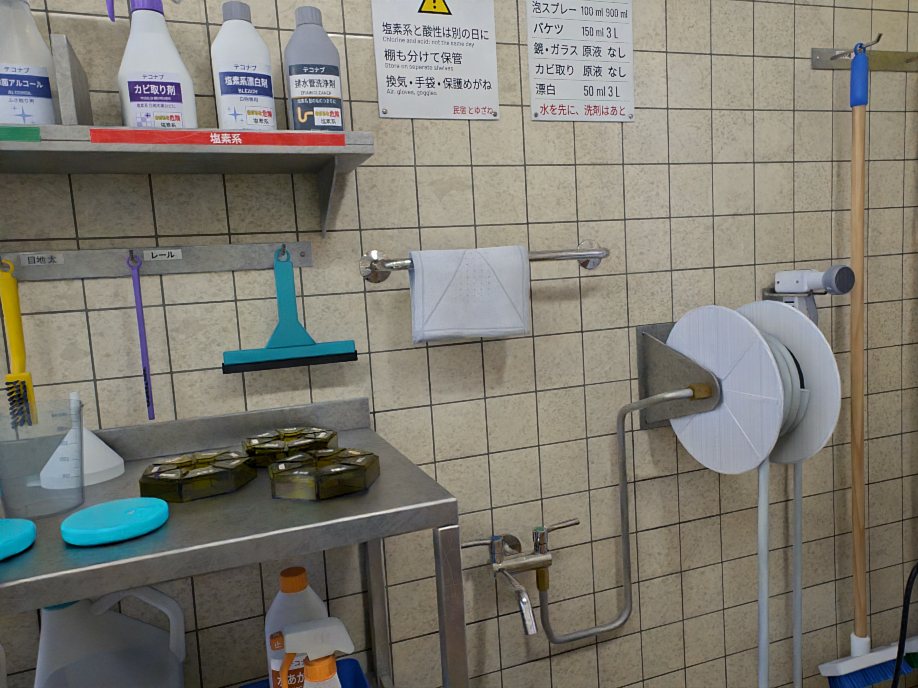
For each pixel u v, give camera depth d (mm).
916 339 1558
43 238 957
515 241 1202
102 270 980
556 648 1294
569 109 1215
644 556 1348
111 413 1002
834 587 1529
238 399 1061
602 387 1286
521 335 1220
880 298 1511
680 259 1325
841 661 1443
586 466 1287
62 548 672
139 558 637
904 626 1269
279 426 1069
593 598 1315
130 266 958
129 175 986
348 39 1077
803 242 1426
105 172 962
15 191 941
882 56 1452
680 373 1212
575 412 1270
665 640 1380
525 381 1230
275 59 1043
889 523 1573
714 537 1404
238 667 1092
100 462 904
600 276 1268
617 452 1309
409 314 1145
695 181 1323
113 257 983
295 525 689
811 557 1499
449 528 742
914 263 1537
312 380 1098
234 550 665
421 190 1136
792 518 1472
